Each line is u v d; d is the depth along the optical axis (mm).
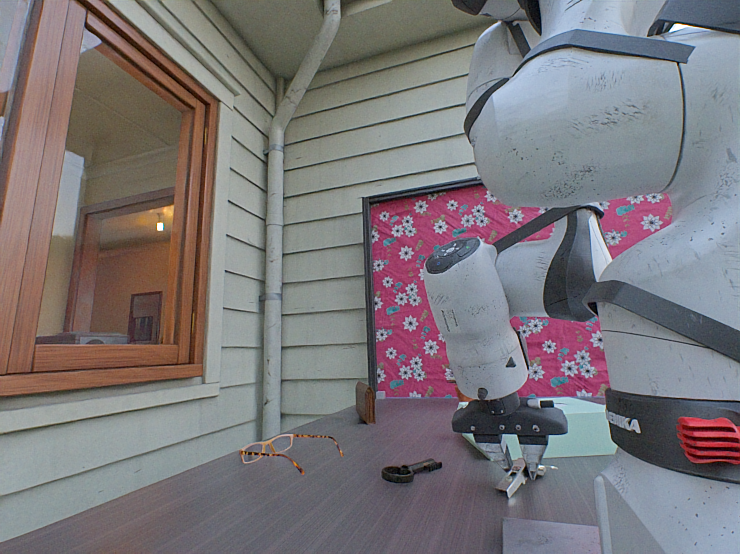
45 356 857
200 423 1257
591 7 258
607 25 254
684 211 247
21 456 786
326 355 1644
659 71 224
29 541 383
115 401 968
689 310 198
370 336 1487
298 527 392
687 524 172
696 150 227
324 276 1713
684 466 185
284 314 1755
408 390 1419
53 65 923
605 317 248
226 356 1423
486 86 485
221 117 1498
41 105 888
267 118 1886
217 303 1370
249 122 1735
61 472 850
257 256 1684
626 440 221
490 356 408
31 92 870
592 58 244
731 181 208
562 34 261
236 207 1579
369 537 365
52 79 917
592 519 383
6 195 804
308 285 1742
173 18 1340
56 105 935
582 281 379
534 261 416
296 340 1697
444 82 1721
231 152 1574
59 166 928
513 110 260
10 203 810
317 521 404
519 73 280
